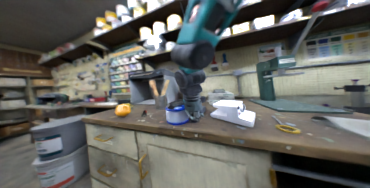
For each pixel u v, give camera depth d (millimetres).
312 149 172
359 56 531
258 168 210
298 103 451
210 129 264
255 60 714
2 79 1542
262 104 479
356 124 217
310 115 315
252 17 668
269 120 297
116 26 939
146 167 337
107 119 423
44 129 622
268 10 612
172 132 282
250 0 563
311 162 463
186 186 276
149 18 846
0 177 798
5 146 1307
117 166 400
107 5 1120
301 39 385
